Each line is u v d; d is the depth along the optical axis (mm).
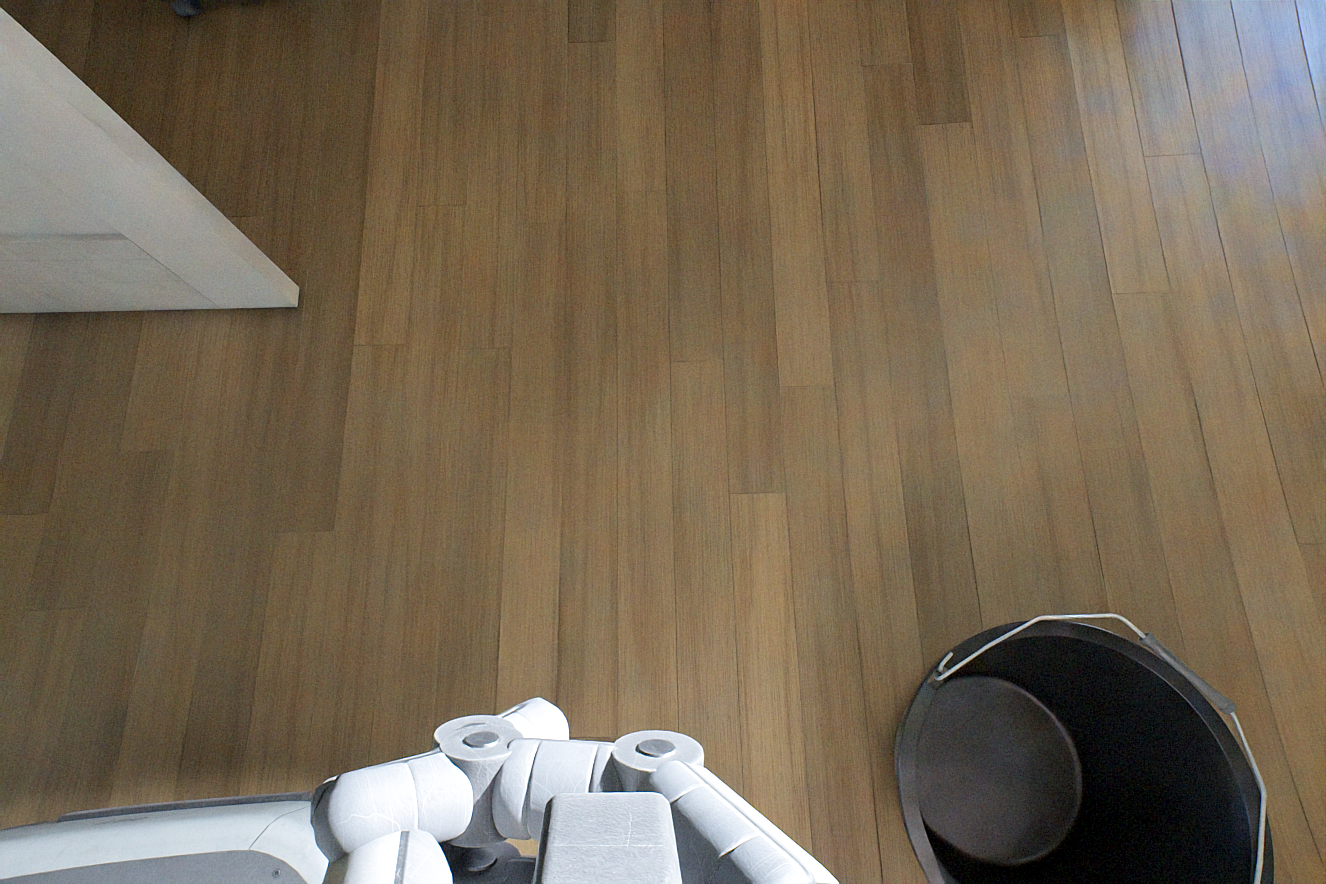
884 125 1377
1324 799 1062
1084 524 1170
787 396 1247
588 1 1481
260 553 1216
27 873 865
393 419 1267
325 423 1270
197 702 1158
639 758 152
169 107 1454
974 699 1093
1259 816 820
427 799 147
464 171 1392
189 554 1221
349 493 1236
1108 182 1325
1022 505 1182
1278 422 1200
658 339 1286
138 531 1234
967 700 1093
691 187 1362
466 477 1234
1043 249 1297
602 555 1189
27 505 1255
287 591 1197
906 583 1157
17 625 1203
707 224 1341
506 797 151
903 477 1201
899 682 1120
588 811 90
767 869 118
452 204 1374
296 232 1372
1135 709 932
